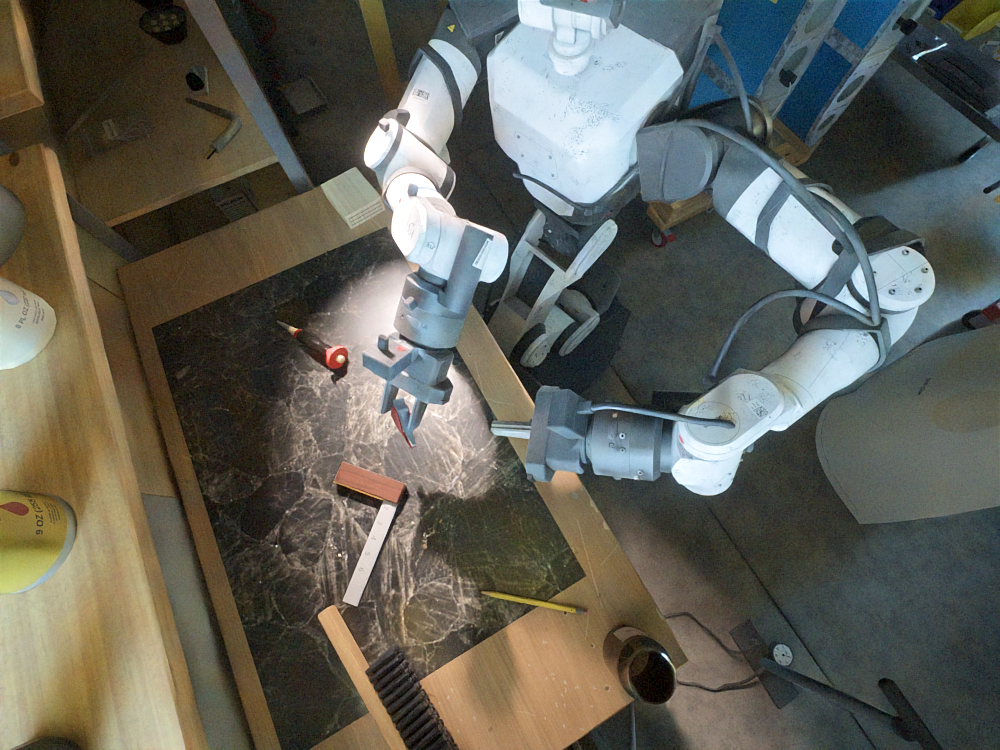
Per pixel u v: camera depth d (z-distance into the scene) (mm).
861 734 1343
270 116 853
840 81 1498
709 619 1456
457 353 809
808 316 523
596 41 585
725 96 1396
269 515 708
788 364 456
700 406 432
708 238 2001
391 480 708
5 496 236
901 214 2055
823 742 1336
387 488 705
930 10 2008
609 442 462
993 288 1913
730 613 1462
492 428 553
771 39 1192
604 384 1749
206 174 909
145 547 267
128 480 281
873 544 1539
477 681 628
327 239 900
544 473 499
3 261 331
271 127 872
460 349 813
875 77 2390
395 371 489
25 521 237
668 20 572
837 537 1547
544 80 588
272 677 629
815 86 1579
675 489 1605
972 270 1946
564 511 712
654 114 577
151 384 787
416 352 537
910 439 1323
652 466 449
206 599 672
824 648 1426
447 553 688
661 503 1588
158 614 251
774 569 1510
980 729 1346
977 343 1417
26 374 300
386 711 591
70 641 244
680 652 642
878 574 1505
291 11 2577
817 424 1690
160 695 235
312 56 2435
